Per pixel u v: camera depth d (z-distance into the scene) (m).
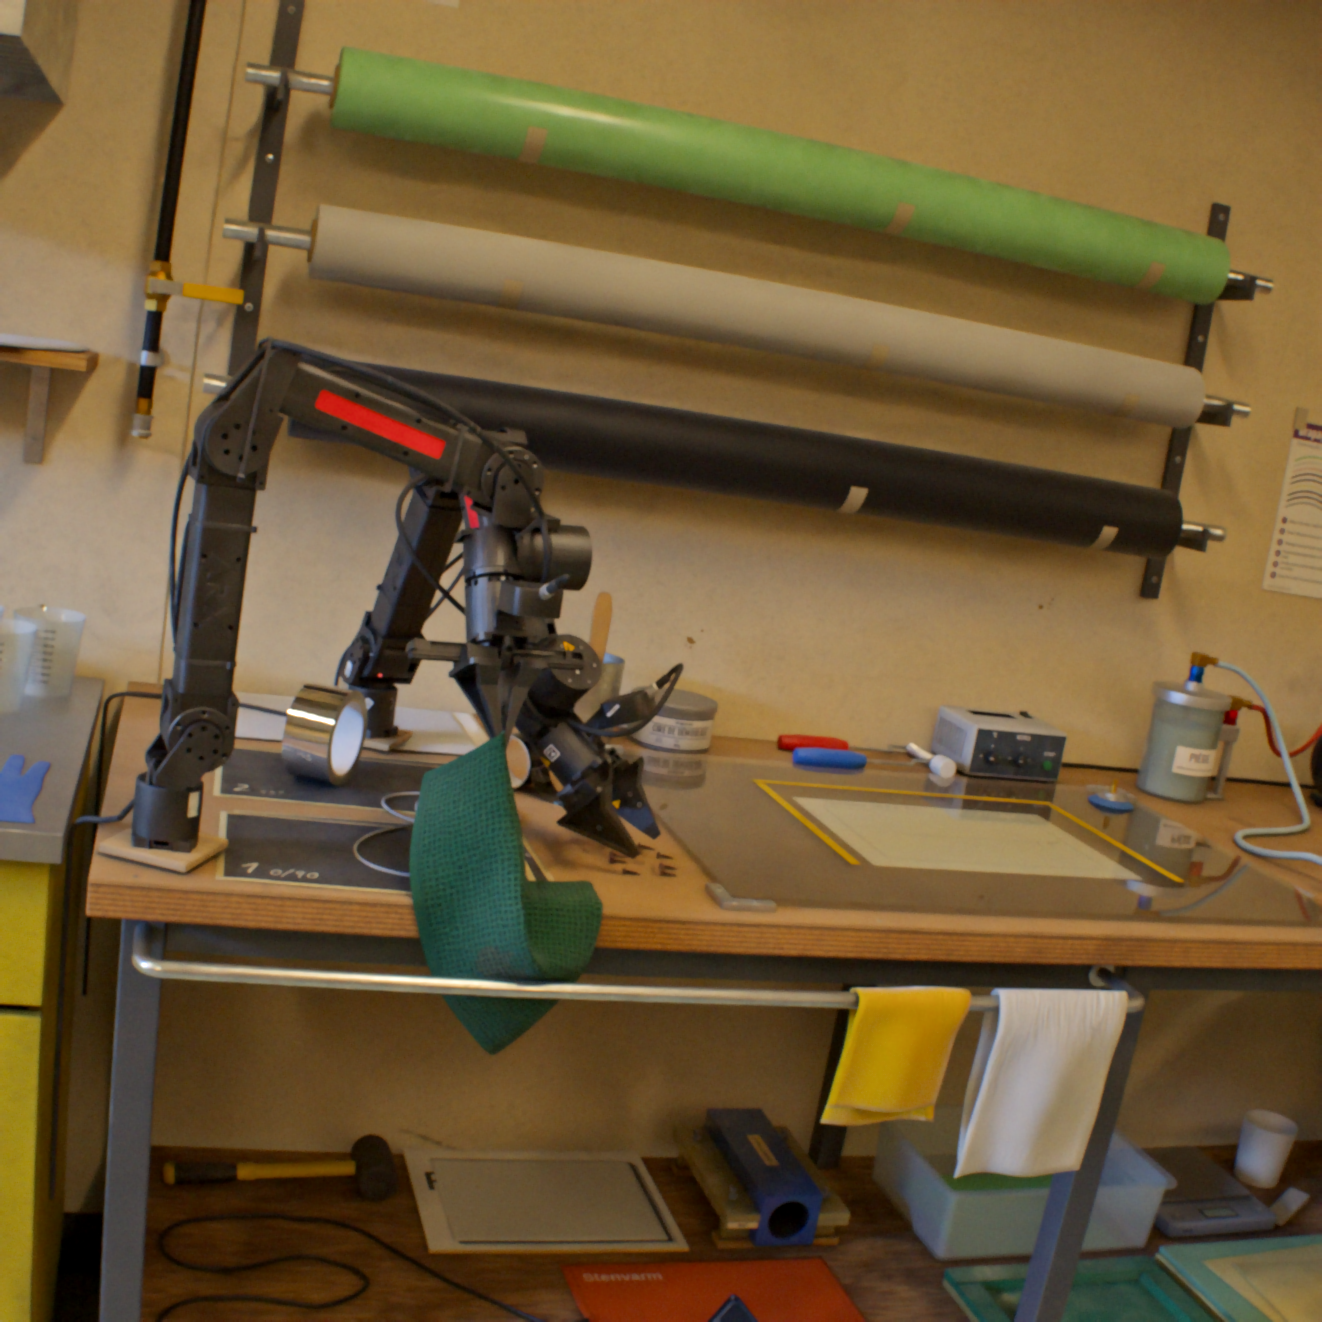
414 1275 1.915
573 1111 2.325
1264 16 2.252
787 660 2.261
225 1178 2.036
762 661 2.251
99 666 1.997
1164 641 2.434
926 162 2.157
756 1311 1.951
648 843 1.665
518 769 1.882
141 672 2.014
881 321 2.041
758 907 1.499
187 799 1.354
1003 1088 1.534
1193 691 2.279
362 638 1.838
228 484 1.313
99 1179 2.145
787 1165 2.177
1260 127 2.290
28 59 1.690
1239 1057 2.669
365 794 1.671
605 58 2.006
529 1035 2.278
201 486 1.307
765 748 2.210
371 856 1.473
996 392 2.143
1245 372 2.372
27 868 1.414
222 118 1.892
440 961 1.391
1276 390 2.395
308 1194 2.062
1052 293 2.252
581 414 1.956
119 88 1.850
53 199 1.858
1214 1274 2.134
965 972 1.618
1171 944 1.619
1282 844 2.111
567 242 2.046
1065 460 2.316
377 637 1.831
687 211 2.080
